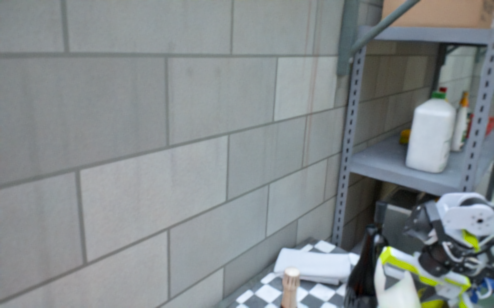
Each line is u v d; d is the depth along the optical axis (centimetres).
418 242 146.3
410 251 149.0
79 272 69.9
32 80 56.7
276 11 100.1
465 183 124.2
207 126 88.4
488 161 158.6
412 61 202.5
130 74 69.6
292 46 109.6
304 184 134.3
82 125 64.4
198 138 86.9
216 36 84.7
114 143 70.0
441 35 121.1
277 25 101.7
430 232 69.2
